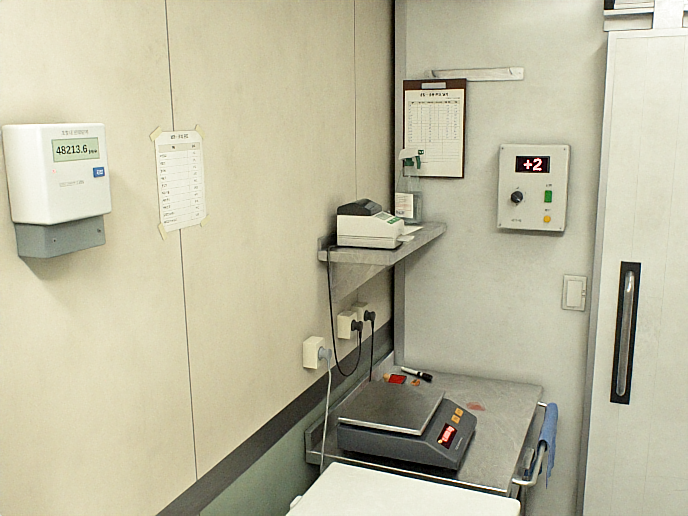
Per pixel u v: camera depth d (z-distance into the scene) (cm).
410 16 229.0
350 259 187.7
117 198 114.9
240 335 155.6
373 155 226.9
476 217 233.9
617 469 222.6
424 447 179.9
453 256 240.1
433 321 248.1
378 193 234.1
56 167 92.8
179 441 136.5
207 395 144.8
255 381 163.7
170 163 127.2
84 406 111.2
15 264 96.5
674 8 190.0
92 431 113.3
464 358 246.2
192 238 135.7
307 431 190.9
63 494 108.1
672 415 212.2
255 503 168.0
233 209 149.0
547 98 216.8
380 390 206.5
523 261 230.4
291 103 170.5
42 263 101.0
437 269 243.5
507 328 237.4
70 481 109.4
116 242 115.5
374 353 242.2
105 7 109.0
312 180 184.9
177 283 132.2
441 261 242.3
